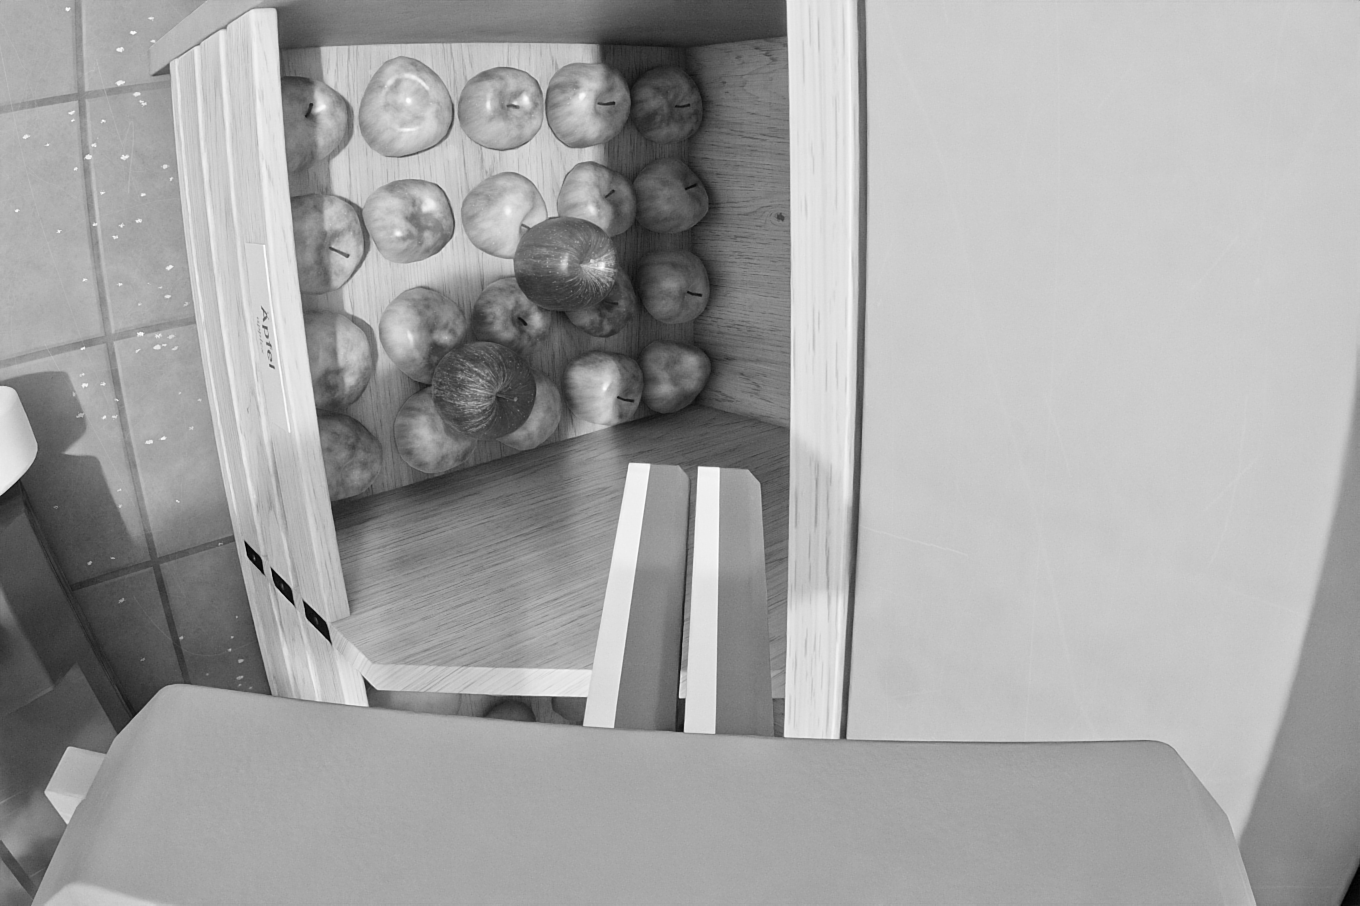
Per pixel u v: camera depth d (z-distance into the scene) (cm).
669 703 9.5
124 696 64.1
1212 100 13.0
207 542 78.3
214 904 6.1
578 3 55.3
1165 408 15.2
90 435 69.1
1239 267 13.5
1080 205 15.4
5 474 51.2
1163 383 15.1
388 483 77.9
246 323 54.9
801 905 6.4
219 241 56.0
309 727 7.5
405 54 69.0
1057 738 18.6
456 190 75.3
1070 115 15.1
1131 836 6.7
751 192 86.0
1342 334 12.4
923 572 20.4
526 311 76.5
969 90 16.4
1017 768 7.3
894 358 19.5
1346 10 10.7
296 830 6.7
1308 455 13.3
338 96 61.6
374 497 76.5
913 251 18.4
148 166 66.9
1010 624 18.9
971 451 18.6
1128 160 14.5
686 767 7.3
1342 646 13.4
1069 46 14.6
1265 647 14.6
